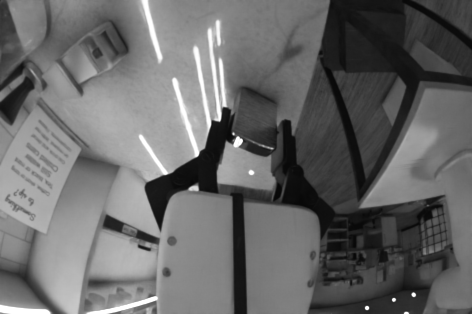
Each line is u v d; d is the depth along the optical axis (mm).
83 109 219
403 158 216
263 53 127
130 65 150
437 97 113
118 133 259
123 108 206
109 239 611
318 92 1117
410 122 162
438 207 2193
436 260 2363
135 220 820
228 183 338
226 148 244
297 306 76
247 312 71
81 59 112
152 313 906
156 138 252
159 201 112
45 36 107
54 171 255
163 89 173
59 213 304
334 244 3022
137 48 134
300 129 1451
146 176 633
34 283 183
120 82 170
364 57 557
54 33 108
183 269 81
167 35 123
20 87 129
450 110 114
